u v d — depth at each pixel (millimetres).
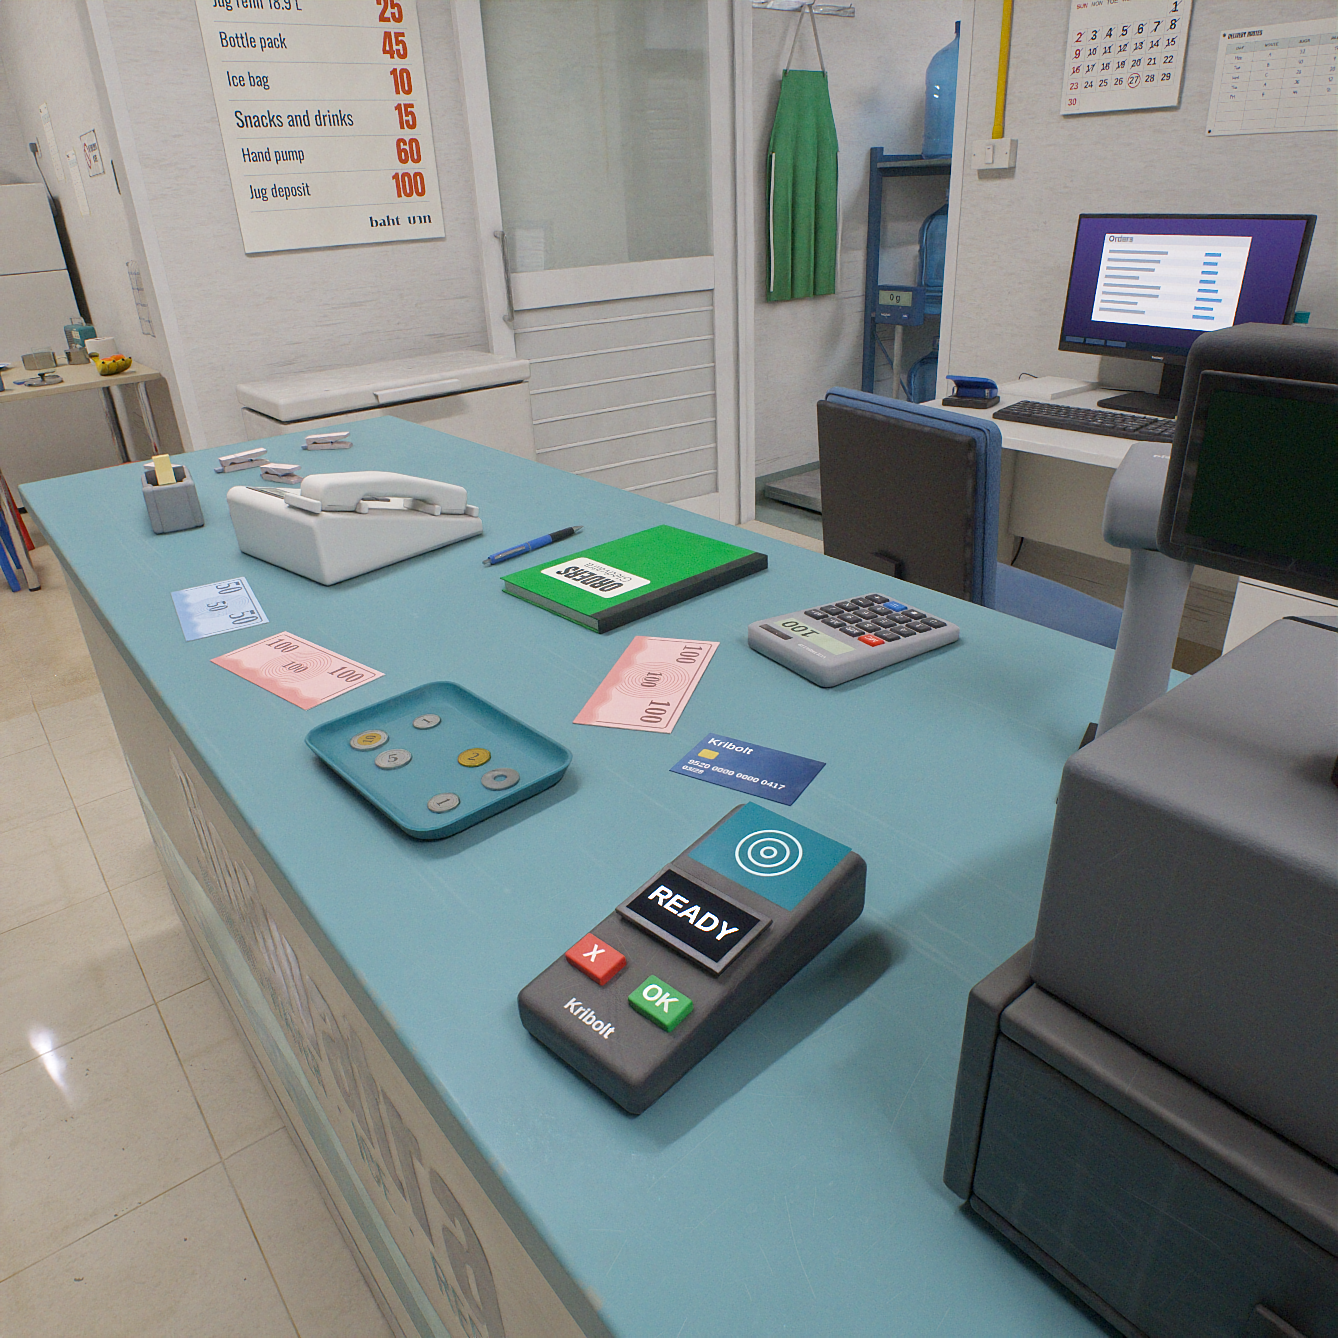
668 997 402
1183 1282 269
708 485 3751
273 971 897
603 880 526
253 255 2695
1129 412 2239
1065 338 2387
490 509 1166
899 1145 371
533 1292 479
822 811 574
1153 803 249
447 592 925
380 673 770
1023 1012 294
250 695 747
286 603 920
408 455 1440
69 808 2261
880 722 665
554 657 783
